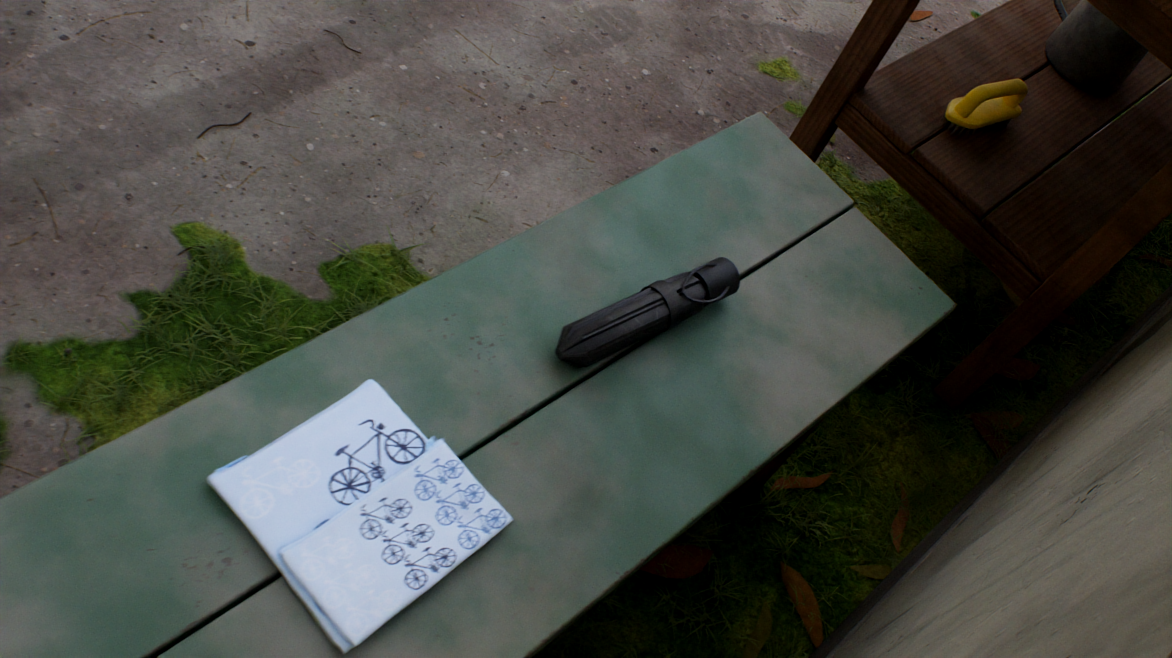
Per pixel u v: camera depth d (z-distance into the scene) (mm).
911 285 1298
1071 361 1970
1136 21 1330
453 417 1008
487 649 891
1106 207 1715
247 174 1655
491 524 938
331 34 1884
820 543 1578
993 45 1894
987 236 1622
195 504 888
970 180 1650
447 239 1699
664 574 1469
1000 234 1607
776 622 1485
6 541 829
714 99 2096
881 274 1293
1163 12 1248
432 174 1768
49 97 1627
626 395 1080
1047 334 1983
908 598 1190
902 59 1784
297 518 896
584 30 2098
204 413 936
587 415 1052
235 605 866
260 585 871
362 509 912
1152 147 1857
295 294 1558
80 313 1441
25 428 1331
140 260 1514
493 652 891
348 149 1745
